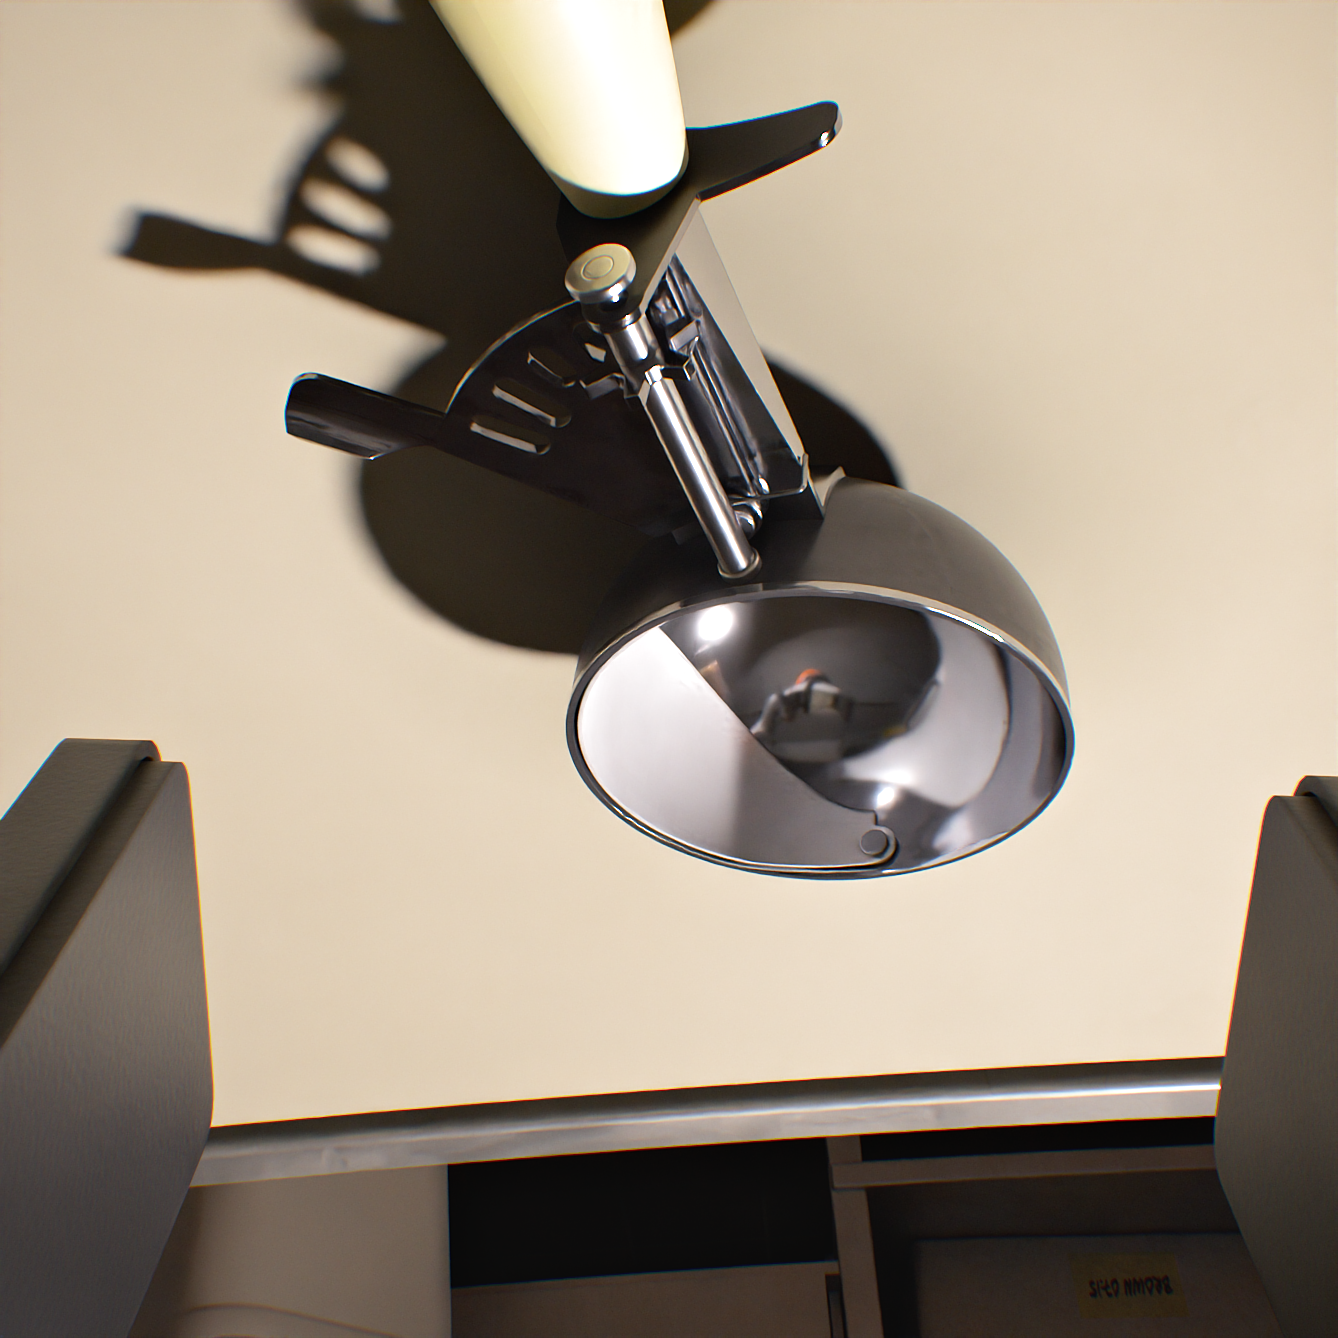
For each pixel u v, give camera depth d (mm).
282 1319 1634
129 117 218
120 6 207
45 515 267
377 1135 420
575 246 206
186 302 238
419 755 315
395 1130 420
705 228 213
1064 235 235
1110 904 360
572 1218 2685
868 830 281
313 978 370
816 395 254
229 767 315
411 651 293
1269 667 304
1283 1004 117
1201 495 272
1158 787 330
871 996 385
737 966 373
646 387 201
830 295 241
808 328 245
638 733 276
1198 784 329
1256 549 282
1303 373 255
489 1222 2683
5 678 295
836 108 202
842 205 230
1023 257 237
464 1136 419
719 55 214
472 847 337
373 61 213
